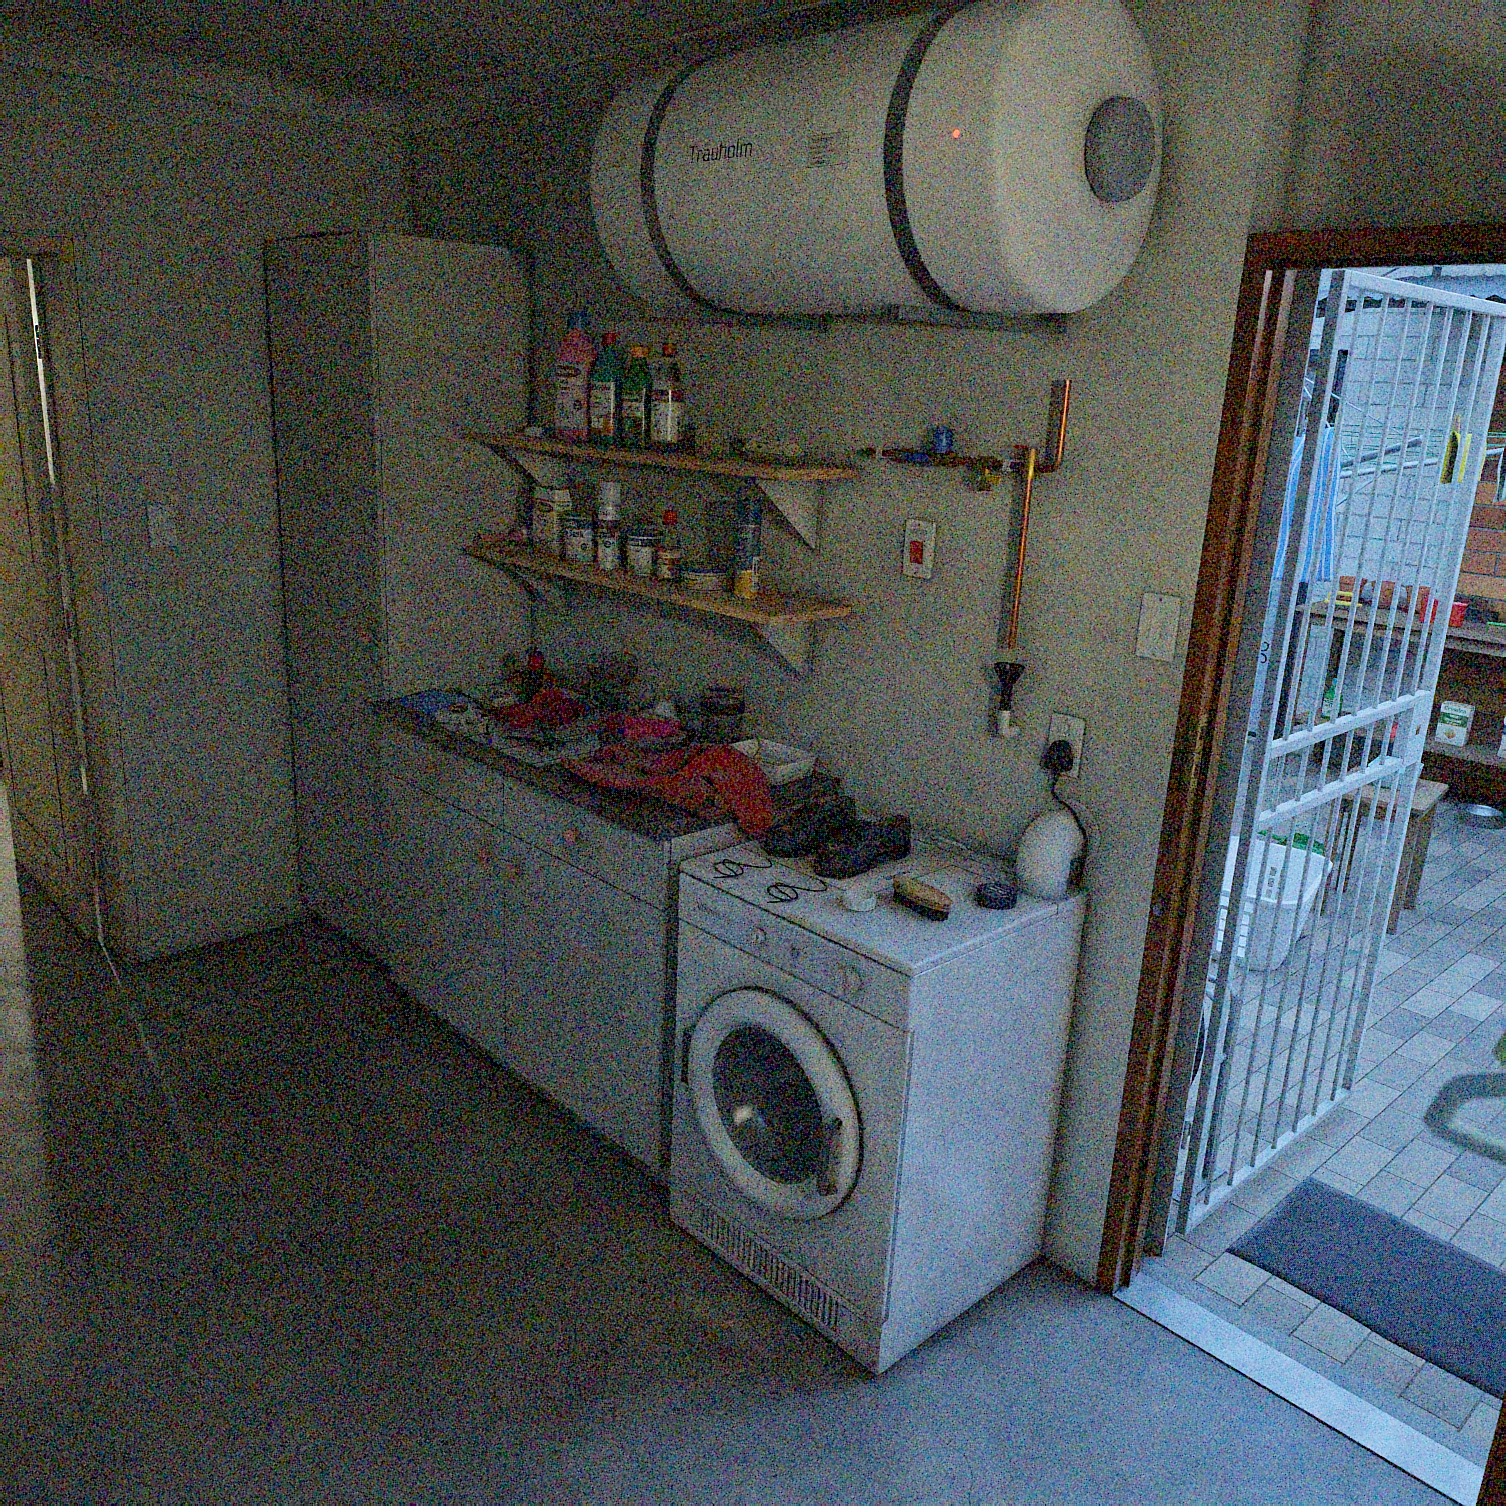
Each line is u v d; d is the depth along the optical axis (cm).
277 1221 272.9
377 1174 290.2
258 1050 339.4
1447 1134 45.6
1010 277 196.1
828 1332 244.3
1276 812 256.6
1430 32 194.2
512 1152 300.7
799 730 302.0
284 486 372.6
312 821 396.7
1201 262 213.9
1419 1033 379.0
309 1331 242.6
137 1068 328.2
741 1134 255.8
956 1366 241.6
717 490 309.2
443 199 374.3
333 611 362.6
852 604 283.3
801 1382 236.0
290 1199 280.2
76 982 370.9
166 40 311.6
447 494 347.3
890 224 202.4
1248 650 239.1
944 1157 234.1
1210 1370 243.7
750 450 278.4
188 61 330.5
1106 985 251.0
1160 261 219.1
